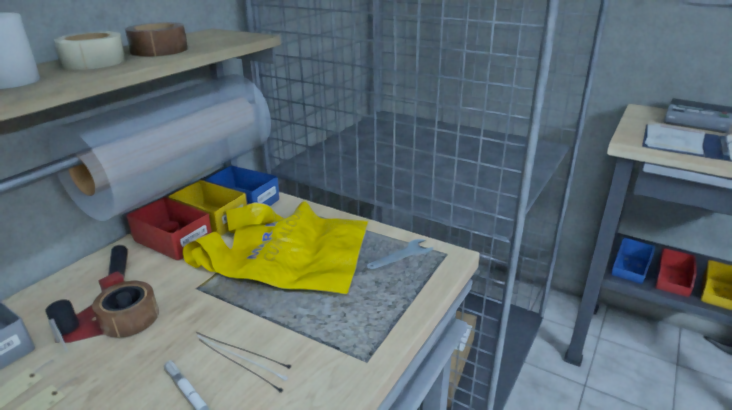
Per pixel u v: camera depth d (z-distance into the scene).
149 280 1.014
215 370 0.802
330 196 1.820
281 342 0.856
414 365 0.877
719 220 1.887
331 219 1.195
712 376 1.900
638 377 1.902
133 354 0.834
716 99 1.730
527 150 1.018
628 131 1.602
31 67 0.778
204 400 0.749
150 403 0.745
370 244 1.124
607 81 1.894
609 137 1.976
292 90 1.589
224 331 0.881
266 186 1.251
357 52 1.855
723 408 1.768
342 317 0.911
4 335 0.794
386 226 1.192
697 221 1.931
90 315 0.918
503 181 1.400
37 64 0.903
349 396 0.754
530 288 2.392
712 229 1.913
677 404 1.788
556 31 1.916
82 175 0.946
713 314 1.614
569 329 2.141
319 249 1.088
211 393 0.761
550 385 1.876
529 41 1.985
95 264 1.065
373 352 0.833
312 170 1.479
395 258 1.064
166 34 0.938
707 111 1.633
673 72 1.765
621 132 1.594
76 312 0.928
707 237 1.935
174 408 0.737
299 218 1.128
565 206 1.728
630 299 2.213
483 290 2.383
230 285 0.997
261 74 1.335
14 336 0.807
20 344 0.819
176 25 0.978
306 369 0.802
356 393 0.759
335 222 1.173
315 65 1.658
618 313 2.226
